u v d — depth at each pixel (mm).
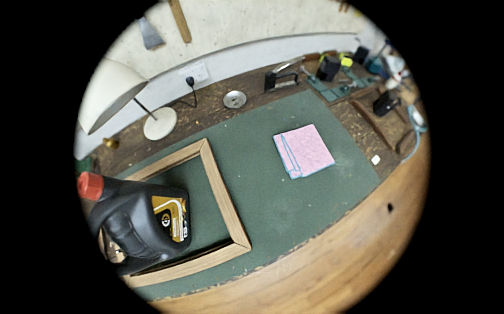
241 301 868
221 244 324
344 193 362
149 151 443
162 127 456
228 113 492
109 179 163
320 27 478
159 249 213
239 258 309
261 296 884
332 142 429
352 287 838
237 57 525
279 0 327
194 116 494
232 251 288
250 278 953
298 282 919
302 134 424
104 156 444
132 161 429
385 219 1058
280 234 330
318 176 386
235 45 470
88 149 461
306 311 795
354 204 347
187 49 376
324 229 331
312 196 365
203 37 365
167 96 528
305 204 357
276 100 510
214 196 374
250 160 413
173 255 242
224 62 521
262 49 536
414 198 1095
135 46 274
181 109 512
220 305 849
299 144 411
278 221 343
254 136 445
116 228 151
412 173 1218
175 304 826
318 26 471
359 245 995
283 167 401
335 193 364
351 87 545
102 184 145
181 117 495
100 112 119
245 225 342
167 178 397
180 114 502
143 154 439
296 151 402
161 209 236
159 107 527
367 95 527
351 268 918
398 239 950
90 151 479
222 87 551
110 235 148
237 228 309
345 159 403
